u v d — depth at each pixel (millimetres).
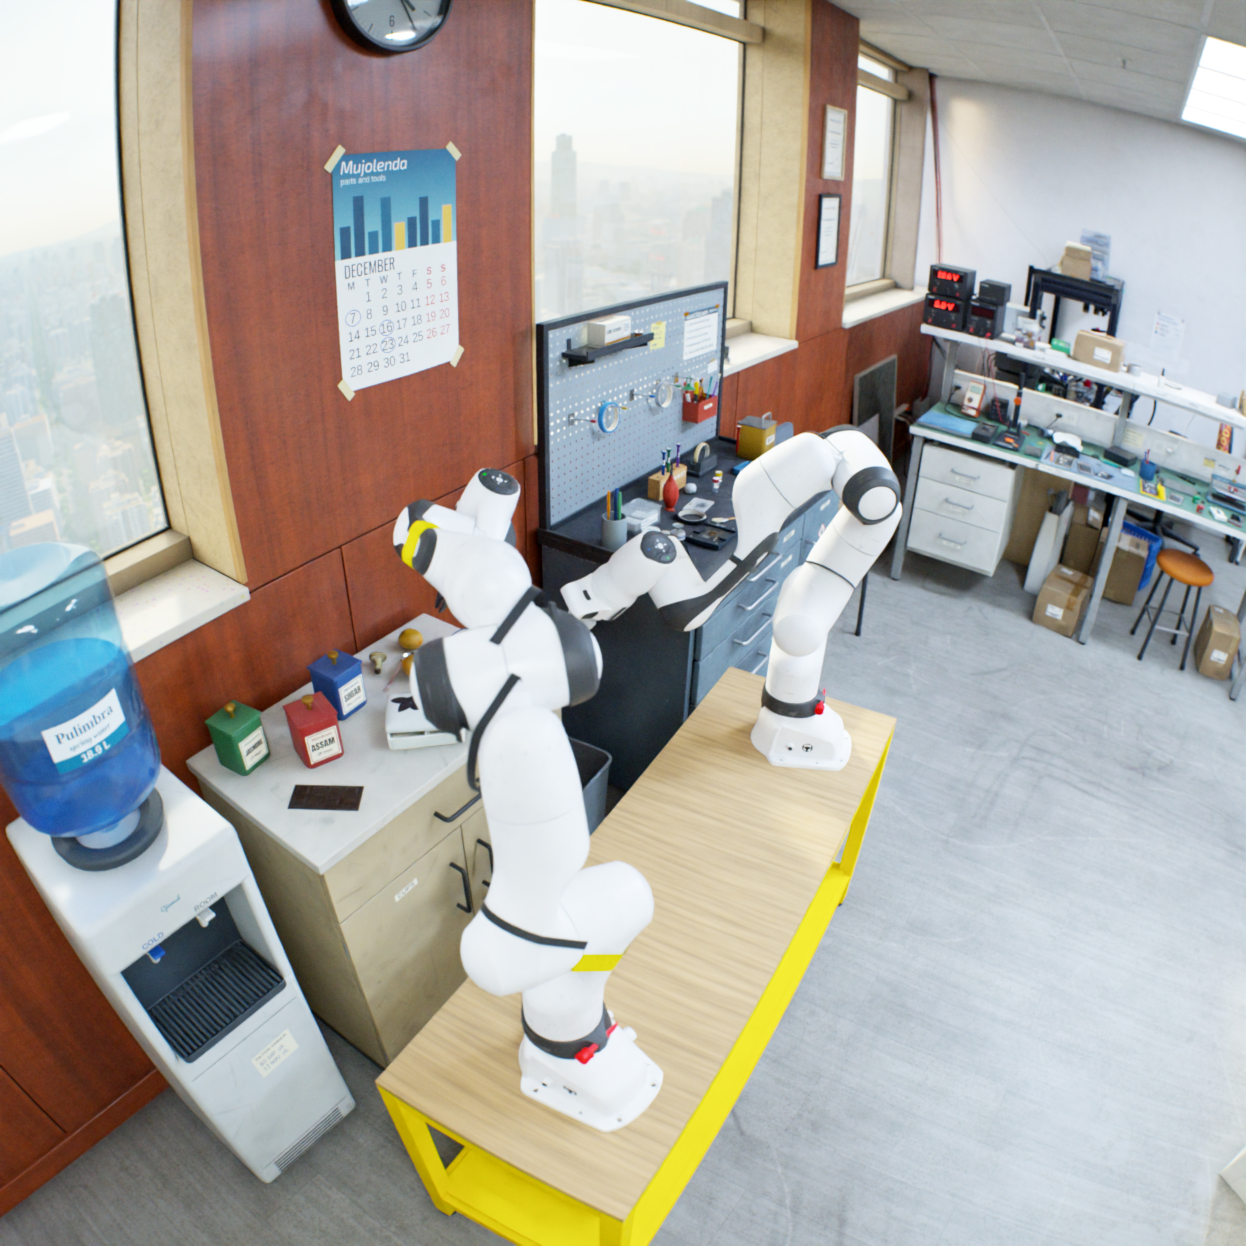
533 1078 1146
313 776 1484
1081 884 2255
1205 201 3698
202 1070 1224
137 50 1073
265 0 1070
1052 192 4295
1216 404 2921
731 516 2349
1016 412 3375
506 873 940
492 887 969
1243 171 3438
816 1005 1970
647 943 1392
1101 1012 1850
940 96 4392
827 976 2047
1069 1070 1713
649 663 2220
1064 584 3473
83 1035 1421
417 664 941
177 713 1485
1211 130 3363
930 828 2503
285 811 1403
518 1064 1180
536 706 931
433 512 1274
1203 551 4338
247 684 1619
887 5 2570
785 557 2449
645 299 2250
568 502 2277
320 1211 1444
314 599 1708
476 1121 1089
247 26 1072
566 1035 1069
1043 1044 1794
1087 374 3159
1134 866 2294
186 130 1082
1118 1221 1317
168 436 1488
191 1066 1199
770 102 2868
